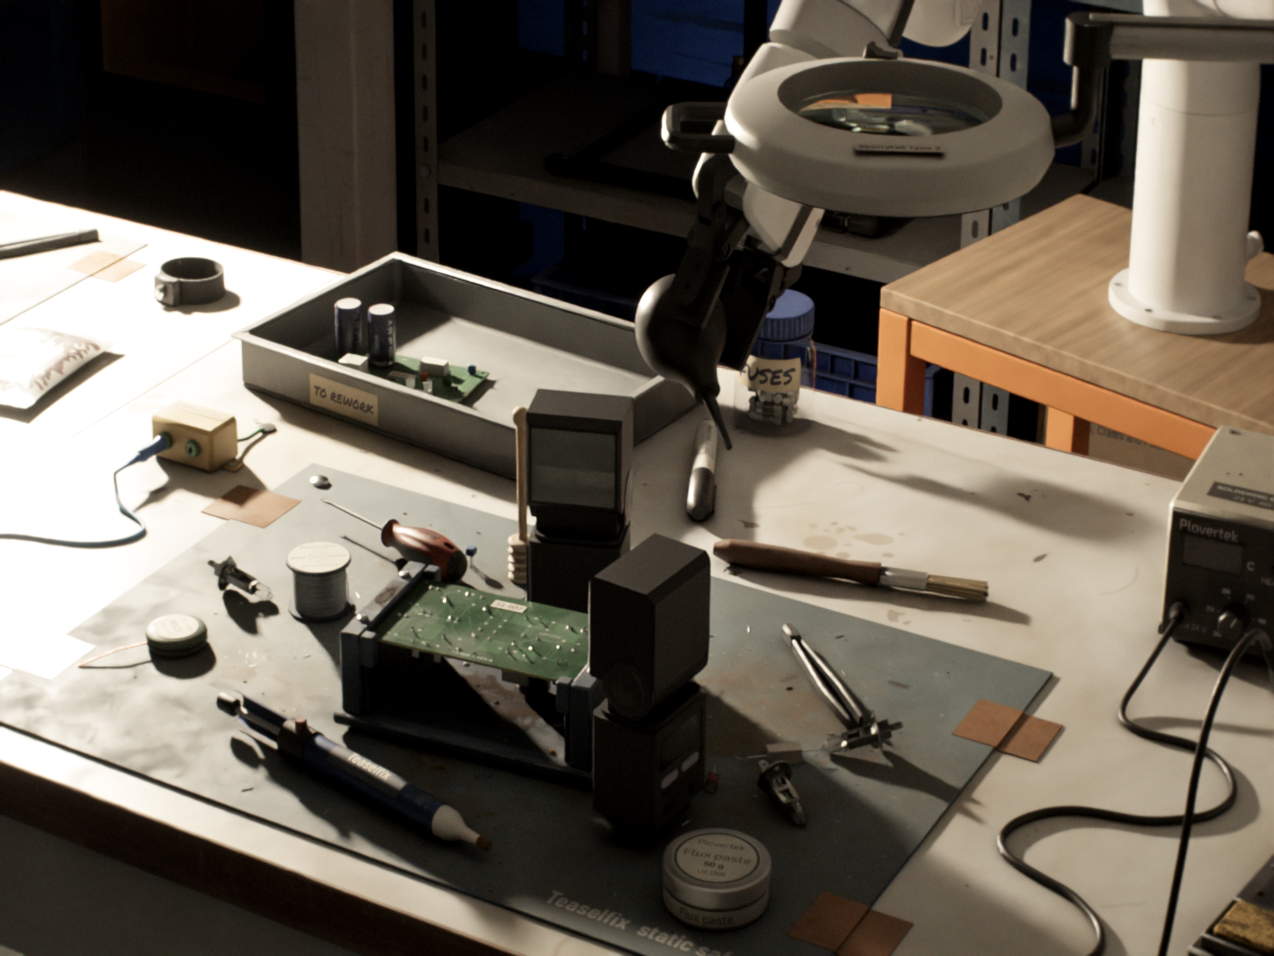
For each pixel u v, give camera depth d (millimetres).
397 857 1611
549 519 1793
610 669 1580
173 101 3945
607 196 3628
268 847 1622
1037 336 2185
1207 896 1586
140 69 4036
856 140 1522
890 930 1554
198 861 1634
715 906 1541
